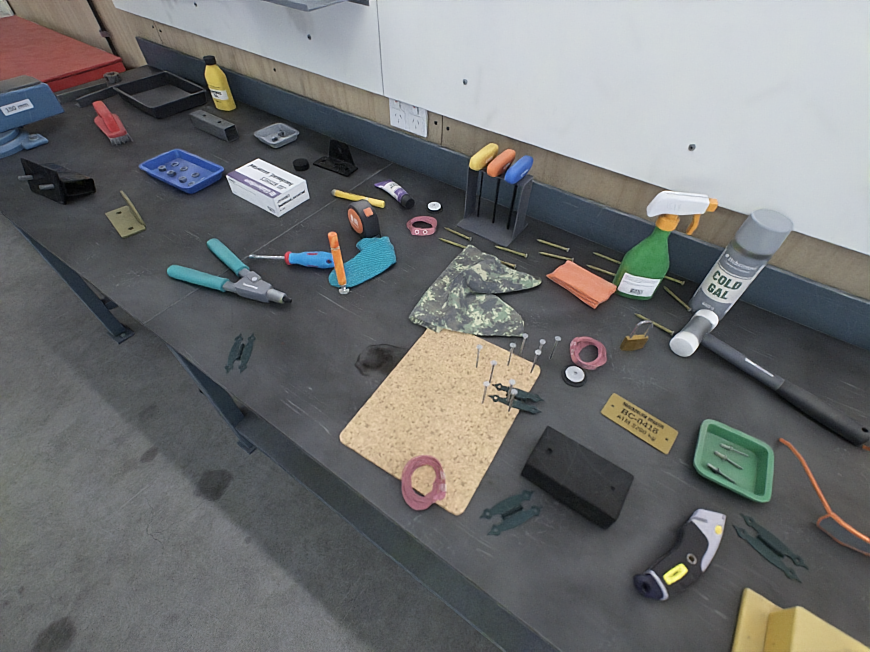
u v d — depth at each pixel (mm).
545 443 598
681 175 756
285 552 1365
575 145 833
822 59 568
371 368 728
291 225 983
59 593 1280
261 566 1338
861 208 641
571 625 498
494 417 668
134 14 1480
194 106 1373
